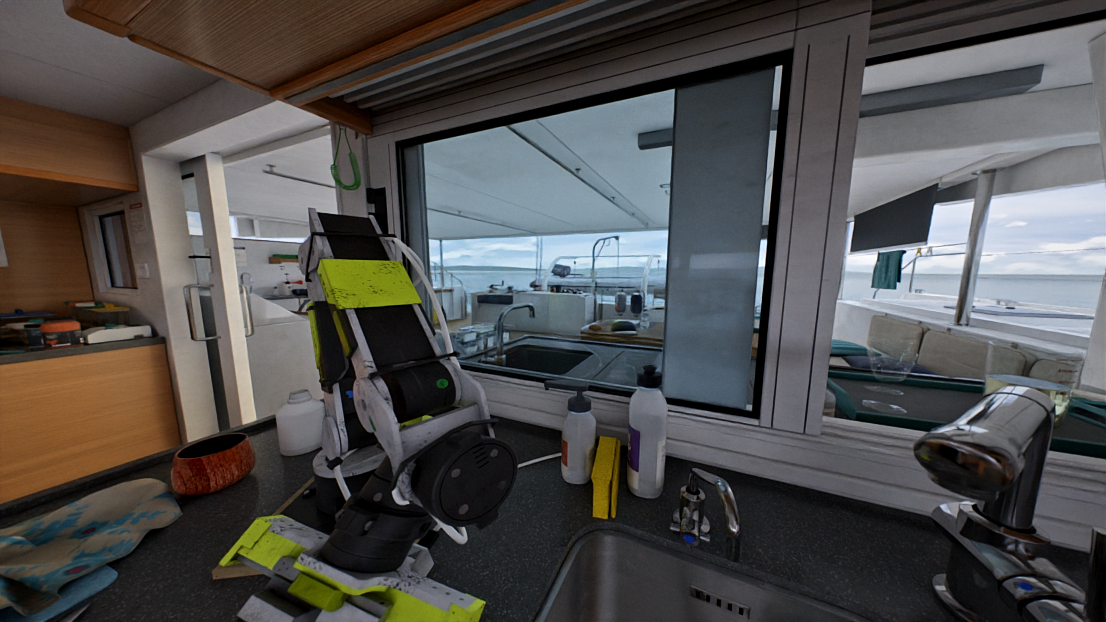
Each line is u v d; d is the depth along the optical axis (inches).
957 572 10.65
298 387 74.09
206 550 12.81
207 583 11.46
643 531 13.86
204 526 14.00
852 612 10.94
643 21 16.83
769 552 12.86
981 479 5.71
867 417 23.66
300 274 151.36
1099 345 29.30
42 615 10.30
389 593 7.57
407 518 8.33
